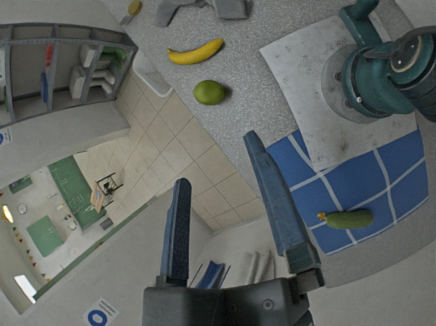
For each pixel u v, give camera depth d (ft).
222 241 5.111
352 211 1.029
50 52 2.000
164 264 0.311
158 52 1.200
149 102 5.130
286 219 0.213
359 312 0.830
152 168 6.295
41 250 5.600
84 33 2.853
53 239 6.852
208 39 1.009
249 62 0.979
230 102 1.148
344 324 0.833
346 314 0.938
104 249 3.077
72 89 3.765
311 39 0.717
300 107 0.924
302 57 0.792
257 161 0.326
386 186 0.829
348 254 1.168
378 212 0.914
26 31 1.129
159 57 1.217
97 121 4.810
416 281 0.495
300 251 0.168
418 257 0.676
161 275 0.285
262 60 0.940
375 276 1.062
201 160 5.140
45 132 3.022
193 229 5.649
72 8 1.801
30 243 5.455
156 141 5.644
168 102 4.824
